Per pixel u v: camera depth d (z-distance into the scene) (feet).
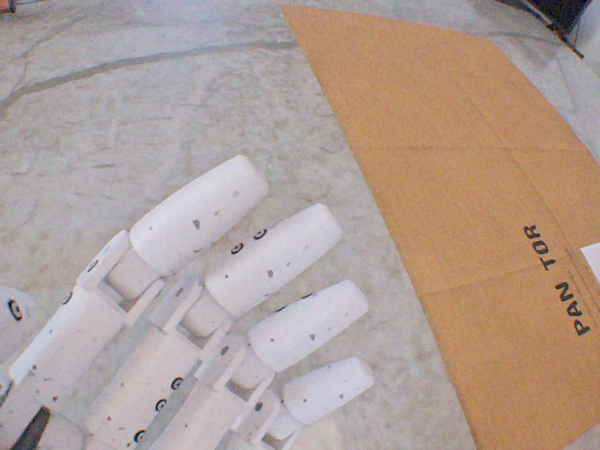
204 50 0.944
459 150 0.901
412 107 0.966
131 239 0.252
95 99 0.754
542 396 0.548
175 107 0.788
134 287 0.261
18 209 0.561
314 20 1.158
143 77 0.829
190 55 0.918
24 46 0.824
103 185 0.631
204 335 0.297
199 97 0.824
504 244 0.743
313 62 0.989
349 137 0.829
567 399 0.551
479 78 1.198
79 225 0.575
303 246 0.275
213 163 0.716
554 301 0.682
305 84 0.940
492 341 0.597
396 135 0.874
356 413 0.498
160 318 0.284
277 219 0.671
